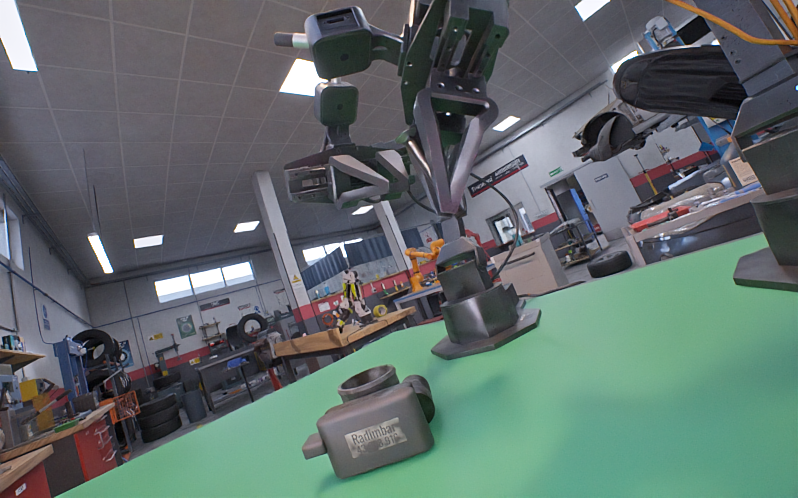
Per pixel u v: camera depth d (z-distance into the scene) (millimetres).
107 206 4602
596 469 156
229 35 2798
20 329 2819
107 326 6948
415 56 206
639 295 398
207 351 8183
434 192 214
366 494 216
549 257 3079
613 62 6411
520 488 167
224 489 294
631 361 250
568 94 7384
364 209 10934
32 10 1880
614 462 155
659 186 6385
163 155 4071
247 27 2796
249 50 3066
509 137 8865
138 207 5035
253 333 9165
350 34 205
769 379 157
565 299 555
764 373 163
